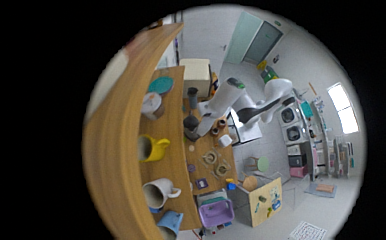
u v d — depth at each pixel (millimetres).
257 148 2005
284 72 2008
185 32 580
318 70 908
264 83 2702
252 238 716
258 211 978
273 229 756
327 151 1333
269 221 946
